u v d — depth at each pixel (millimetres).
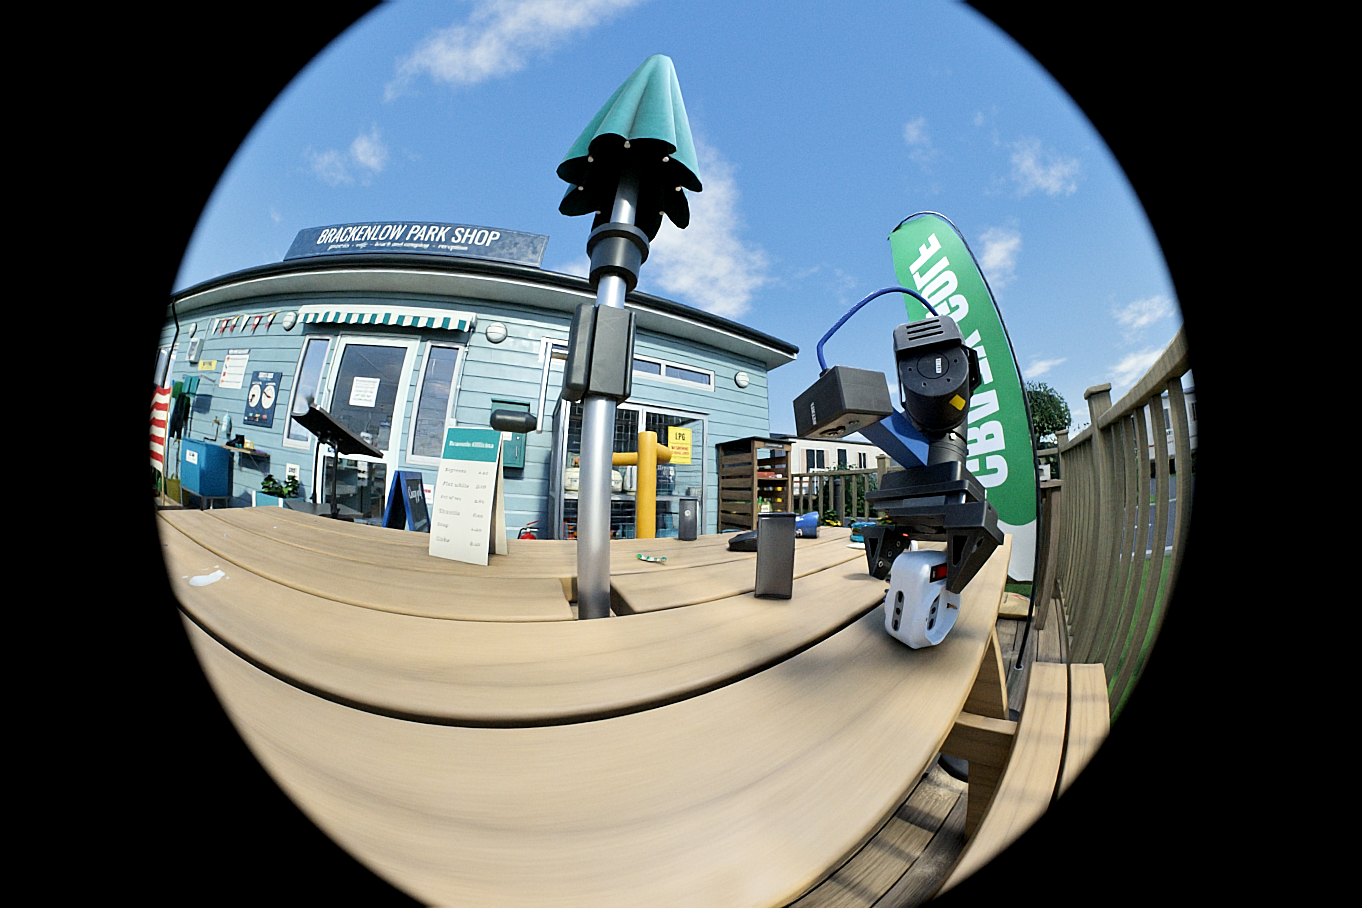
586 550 301
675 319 2991
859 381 172
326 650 73
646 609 275
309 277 1218
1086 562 350
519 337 2564
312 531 246
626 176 386
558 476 1931
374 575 209
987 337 578
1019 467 480
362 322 1681
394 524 1312
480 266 2022
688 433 2403
